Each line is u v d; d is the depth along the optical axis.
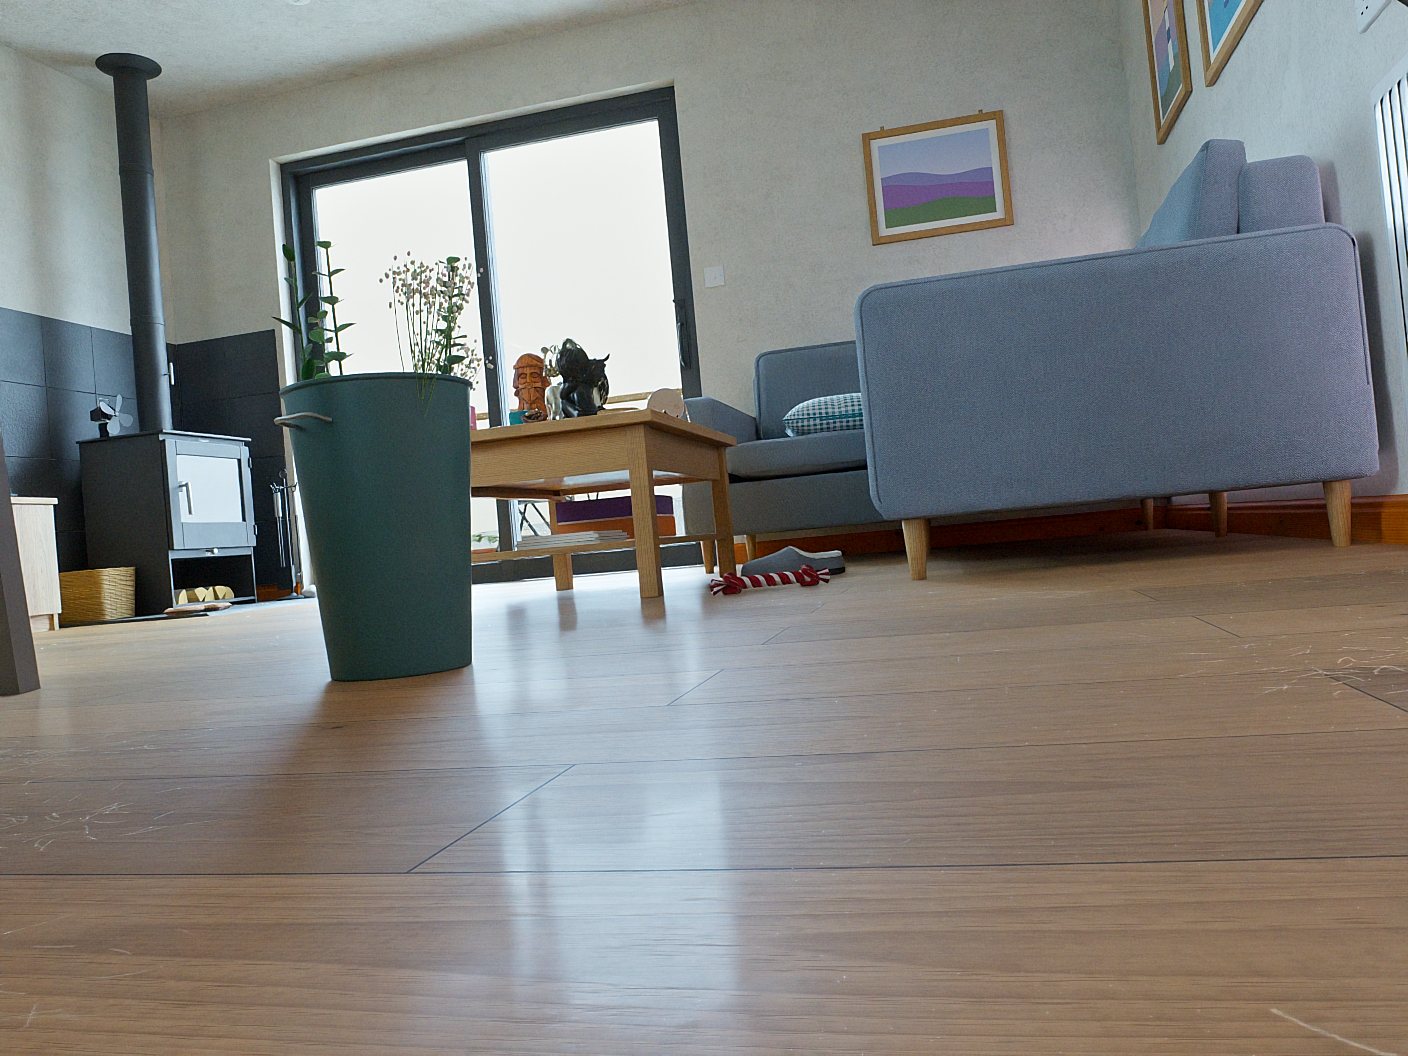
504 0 4.287
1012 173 4.154
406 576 1.142
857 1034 0.252
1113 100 4.063
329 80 4.844
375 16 4.315
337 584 1.143
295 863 0.445
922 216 4.229
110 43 4.313
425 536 1.153
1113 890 0.330
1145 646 0.868
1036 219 4.135
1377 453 1.863
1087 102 4.085
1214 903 0.311
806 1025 0.259
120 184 4.483
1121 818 0.404
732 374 4.427
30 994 0.321
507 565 4.781
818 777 0.517
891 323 2.055
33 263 4.295
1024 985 0.269
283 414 4.933
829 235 4.326
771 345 4.387
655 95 4.577
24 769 0.749
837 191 4.317
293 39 4.436
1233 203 2.066
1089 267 1.976
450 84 4.718
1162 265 1.940
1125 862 0.354
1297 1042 0.228
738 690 0.832
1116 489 1.963
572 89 4.582
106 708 1.097
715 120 4.434
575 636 1.489
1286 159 2.030
